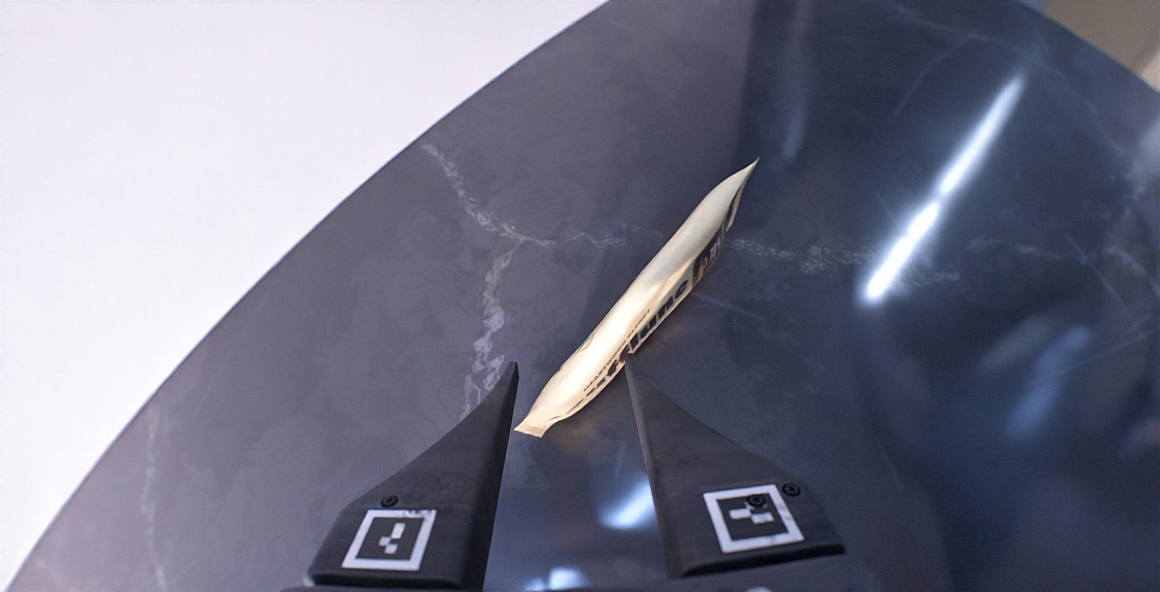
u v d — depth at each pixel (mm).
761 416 218
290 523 231
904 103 279
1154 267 202
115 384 255
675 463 120
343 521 102
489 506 121
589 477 220
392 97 296
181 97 197
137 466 262
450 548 95
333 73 254
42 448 226
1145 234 211
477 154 315
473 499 112
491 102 335
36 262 177
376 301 280
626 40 342
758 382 225
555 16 344
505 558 210
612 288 258
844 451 204
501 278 272
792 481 107
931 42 300
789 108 290
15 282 171
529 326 256
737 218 263
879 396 211
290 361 274
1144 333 190
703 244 202
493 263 277
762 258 251
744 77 308
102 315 225
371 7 243
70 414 235
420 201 307
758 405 220
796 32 321
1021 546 169
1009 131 258
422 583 88
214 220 254
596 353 184
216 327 297
